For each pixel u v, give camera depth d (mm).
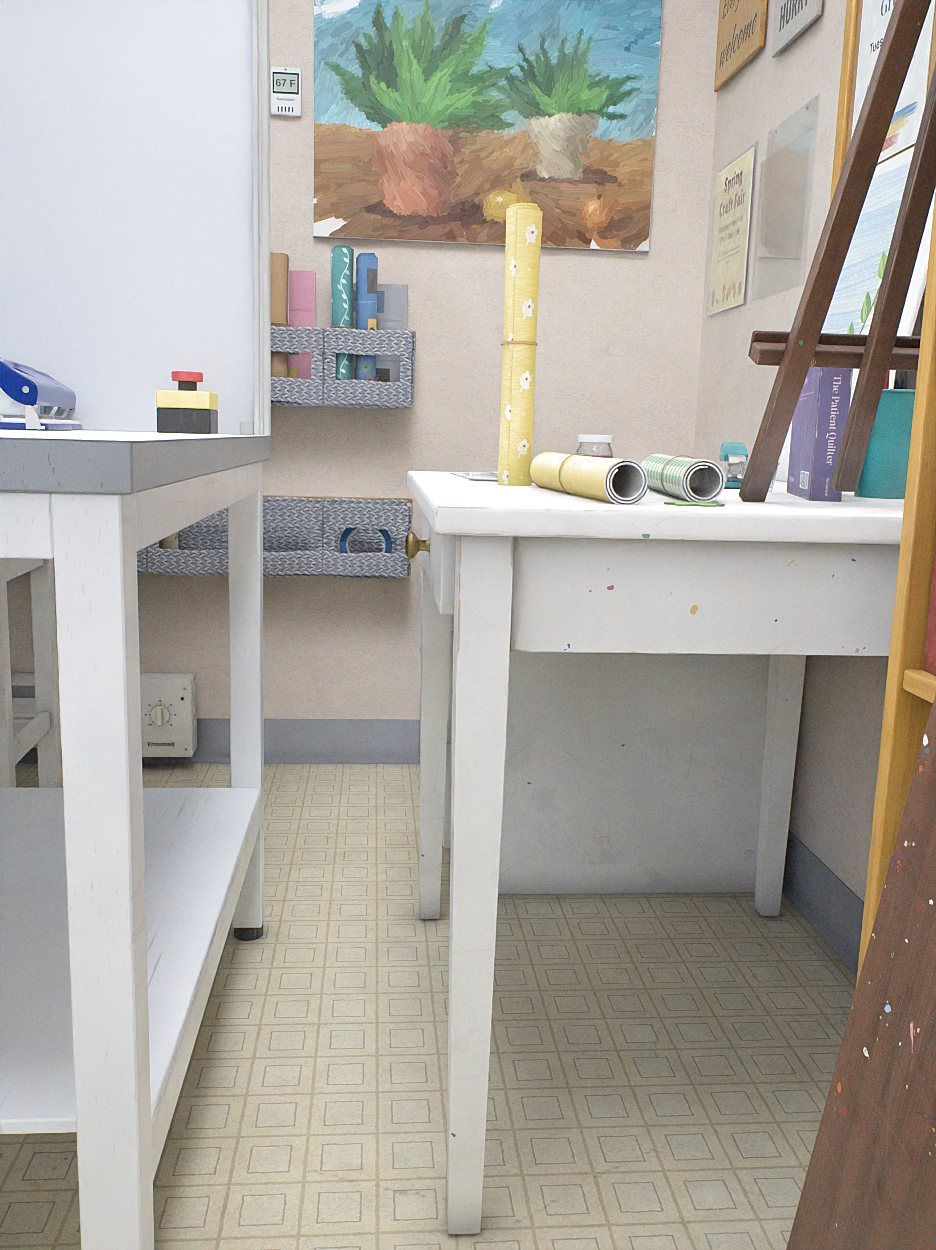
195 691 2350
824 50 1701
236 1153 1111
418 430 2314
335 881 1787
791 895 1771
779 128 1888
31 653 2329
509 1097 1218
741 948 1593
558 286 2285
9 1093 819
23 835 1329
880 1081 683
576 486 1012
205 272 1452
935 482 794
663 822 1756
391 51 2156
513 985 1466
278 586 2348
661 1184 1083
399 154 2192
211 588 2337
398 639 2392
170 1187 1058
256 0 1380
